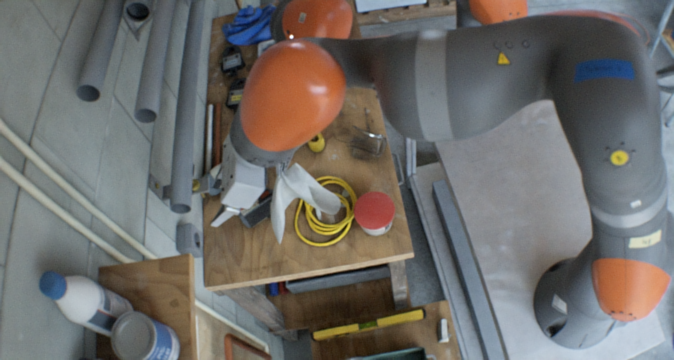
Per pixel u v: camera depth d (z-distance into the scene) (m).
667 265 0.622
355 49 0.624
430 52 0.491
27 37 0.614
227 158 0.736
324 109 0.559
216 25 1.787
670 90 2.314
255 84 0.561
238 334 1.381
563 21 0.476
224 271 1.254
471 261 1.808
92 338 0.671
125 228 0.882
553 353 0.986
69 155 0.719
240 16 1.744
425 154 2.374
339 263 1.222
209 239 1.310
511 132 1.306
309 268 1.227
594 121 0.411
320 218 1.284
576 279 0.874
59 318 0.597
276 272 1.233
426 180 2.131
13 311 0.496
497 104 0.490
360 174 1.346
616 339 0.967
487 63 0.477
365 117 1.444
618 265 0.621
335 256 1.233
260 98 0.564
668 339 1.689
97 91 0.767
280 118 0.570
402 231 1.242
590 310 0.846
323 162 1.384
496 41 0.484
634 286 0.618
